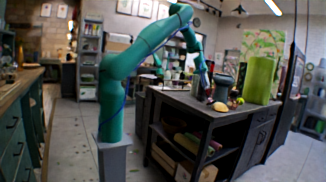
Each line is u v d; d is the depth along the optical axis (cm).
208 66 109.9
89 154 163.3
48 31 429.7
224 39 532.5
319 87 282.0
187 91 143.3
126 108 335.8
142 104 206.1
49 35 435.3
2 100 52.1
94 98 337.2
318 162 169.9
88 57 345.0
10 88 65.2
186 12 66.8
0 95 53.4
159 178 145.7
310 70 293.8
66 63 322.7
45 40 432.0
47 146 155.4
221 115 86.6
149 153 161.5
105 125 56.0
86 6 310.6
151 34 58.0
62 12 437.4
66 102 310.0
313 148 216.0
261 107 118.6
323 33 262.0
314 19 276.1
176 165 127.0
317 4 224.8
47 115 232.5
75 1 445.1
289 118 203.4
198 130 149.2
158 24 60.2
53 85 426.9
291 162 177.9
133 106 355.4
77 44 345.0
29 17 380.3
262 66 121.2
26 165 72.5
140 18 389.8
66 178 119.0
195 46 95.7
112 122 55.9
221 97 105.5
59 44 462.4
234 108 105.0
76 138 188.9
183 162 123.2
